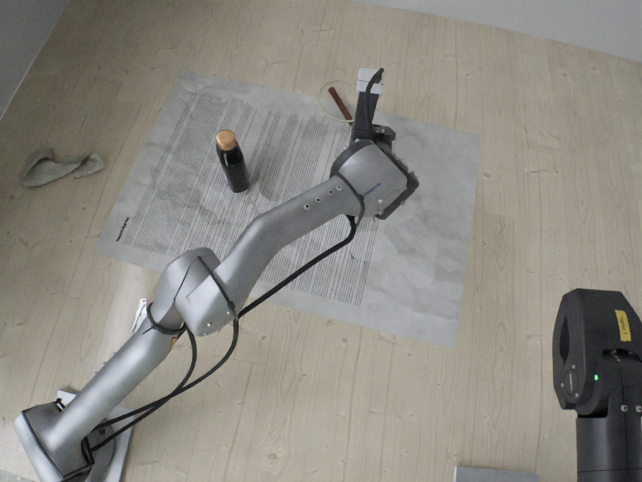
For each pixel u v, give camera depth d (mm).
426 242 786
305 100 901
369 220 799
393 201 549
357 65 943
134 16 993
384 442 655
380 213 512
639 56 980
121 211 792
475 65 958
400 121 887
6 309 713
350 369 697
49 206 792
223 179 823
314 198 449
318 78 925
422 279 759
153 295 734
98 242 767
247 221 792
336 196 459
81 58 939
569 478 633
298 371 694
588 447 375
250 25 984
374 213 505
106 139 853
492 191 831
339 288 749
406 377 694
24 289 728
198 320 413
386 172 471
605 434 366
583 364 393
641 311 744
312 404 675
